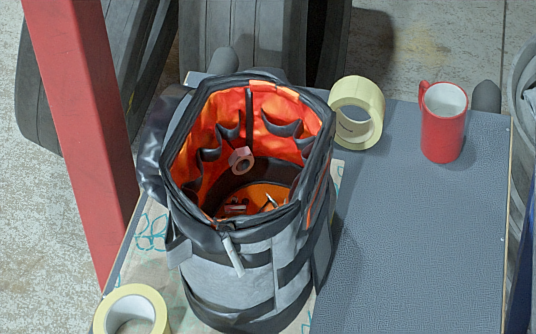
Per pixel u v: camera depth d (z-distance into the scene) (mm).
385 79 2891
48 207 2632
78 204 1665
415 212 1423
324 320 1303
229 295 1205
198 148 1308
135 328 1315
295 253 1203
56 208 2627
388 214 1425
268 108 1350
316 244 1273
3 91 2986
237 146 1414
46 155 2774
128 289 1299
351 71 2928
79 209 1674
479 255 1359
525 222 1721
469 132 1530
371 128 1506
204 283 1212
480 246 1370
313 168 1169
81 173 1604
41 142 2339
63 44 1410
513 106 2025
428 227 1402
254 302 1210
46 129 2228
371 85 1474
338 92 1472
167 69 2999
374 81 2889
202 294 1232
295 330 1294
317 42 2834
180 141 1243
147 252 1407
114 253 1734
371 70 2924
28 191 2680
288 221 1157
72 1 1356
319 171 1206
